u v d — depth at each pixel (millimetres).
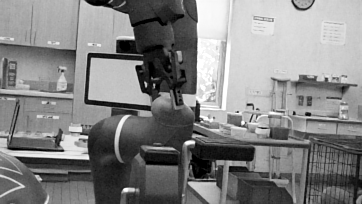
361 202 2798
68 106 5099
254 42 6082
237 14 6017
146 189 792
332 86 6322
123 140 1374
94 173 1492
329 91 6318
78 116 5243
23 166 735
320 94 6296
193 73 1355
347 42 6326
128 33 5294
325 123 5801
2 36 5187
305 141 2500
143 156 814
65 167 2327
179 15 983
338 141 3243
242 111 5497
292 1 6114
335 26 6279
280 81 6117
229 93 6058
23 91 4966
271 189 2574
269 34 6112
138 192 806
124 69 1503
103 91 1530
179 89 949
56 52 5625
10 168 699
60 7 5285
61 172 5126
